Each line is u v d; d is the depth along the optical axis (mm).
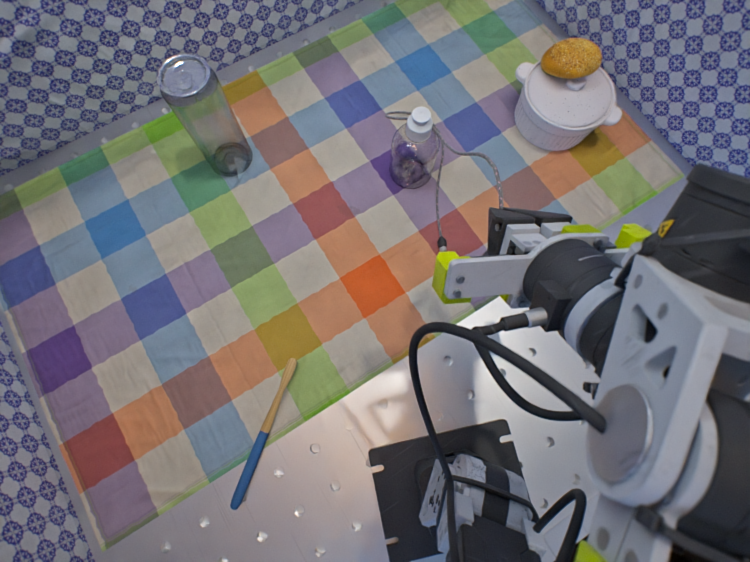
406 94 652
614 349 175
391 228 590
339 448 511
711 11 499
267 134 631
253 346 544
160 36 567
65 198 601
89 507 492
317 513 492
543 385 177
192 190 605
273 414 508
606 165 619
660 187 610
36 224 590
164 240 584
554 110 567
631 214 598
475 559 287
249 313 556
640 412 143
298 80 658
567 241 266
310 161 617
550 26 691
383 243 584
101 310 556
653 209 601
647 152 625
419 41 680
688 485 127
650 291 164
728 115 542
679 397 129
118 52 554
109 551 480
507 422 511
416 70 665
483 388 531
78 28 504
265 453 509
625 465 141
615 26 610
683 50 548
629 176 614
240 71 664
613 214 597
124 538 484
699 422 132
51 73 530
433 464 452
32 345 543
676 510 131
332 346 544
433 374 536
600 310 220
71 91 563
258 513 491
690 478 128
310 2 651
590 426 170
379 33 684
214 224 591
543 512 493
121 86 596
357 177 612
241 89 653
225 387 530
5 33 468
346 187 607
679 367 134
